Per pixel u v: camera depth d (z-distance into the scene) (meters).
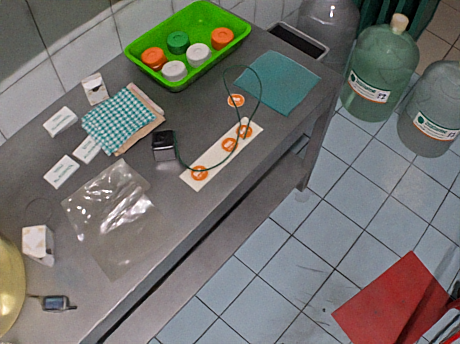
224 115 0.952
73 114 0.930
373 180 1.577
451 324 1.277
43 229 0.743
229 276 1.378
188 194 0.845
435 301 1.316
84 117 0.942
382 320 1.289
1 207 0.820
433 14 2.033
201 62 1.004
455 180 1.581
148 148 0.902
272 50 1.063
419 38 2.037
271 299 1.338
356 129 1.705
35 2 0.750
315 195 1.541
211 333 1.277
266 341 1.265
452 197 1.540
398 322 1.283
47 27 0.819
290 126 0.938
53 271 0.752
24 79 0.856
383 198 1.537
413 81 1.864
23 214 0.813
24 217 0.810
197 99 0.976
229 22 1.063
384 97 1.563
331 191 1.550
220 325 1.291
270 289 1.355
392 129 1.709
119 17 0.978
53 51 0.877
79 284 0.741
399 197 1.539
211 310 1.318
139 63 0.957
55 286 0.737
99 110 0.938
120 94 0.960
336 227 1.474
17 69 0.821
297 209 1.511
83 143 0.901
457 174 1.596
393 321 1.286
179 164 0.882
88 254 0.773
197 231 0.830
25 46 0.801
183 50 1.037
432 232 1.462
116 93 0.986
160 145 0.846
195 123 0.939
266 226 1.474
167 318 1.148
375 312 1.304
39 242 0.729
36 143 0.908
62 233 0.794
